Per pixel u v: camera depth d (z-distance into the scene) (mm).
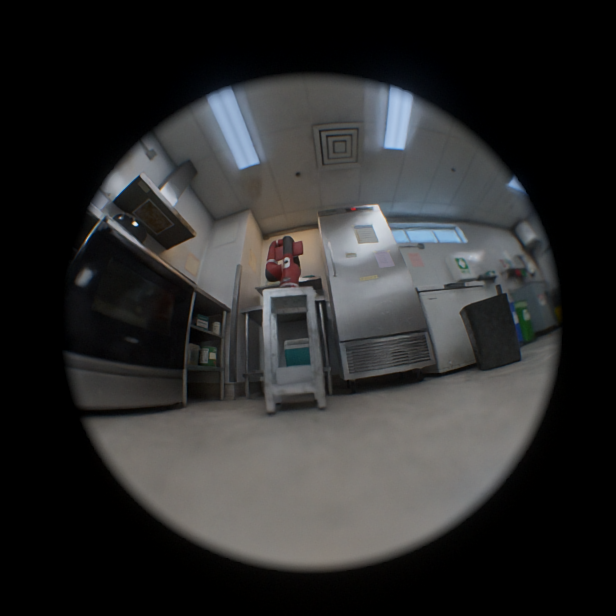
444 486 128
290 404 1025
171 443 318
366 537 88
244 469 256
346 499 162
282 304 1164
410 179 1730
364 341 1184
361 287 1306
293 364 1488
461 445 206
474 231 2196
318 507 152
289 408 897
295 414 743
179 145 969
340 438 404
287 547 83
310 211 2339
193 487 166
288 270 1140
